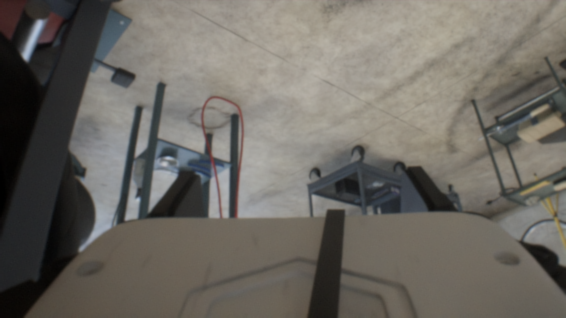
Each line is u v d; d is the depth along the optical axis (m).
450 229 0.086
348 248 0.079
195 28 1.758
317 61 2.002
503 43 2.032
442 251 0.077
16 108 0.413
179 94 2.106
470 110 2.507
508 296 0.062
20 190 0.325
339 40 1.903
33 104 0.422
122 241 0.081
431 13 1.821
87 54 0.450
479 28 1.927
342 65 2.043
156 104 1.930
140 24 1.705
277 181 3.027
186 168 2.069
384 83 2.192
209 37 1.808
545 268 0.097
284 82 2.105
